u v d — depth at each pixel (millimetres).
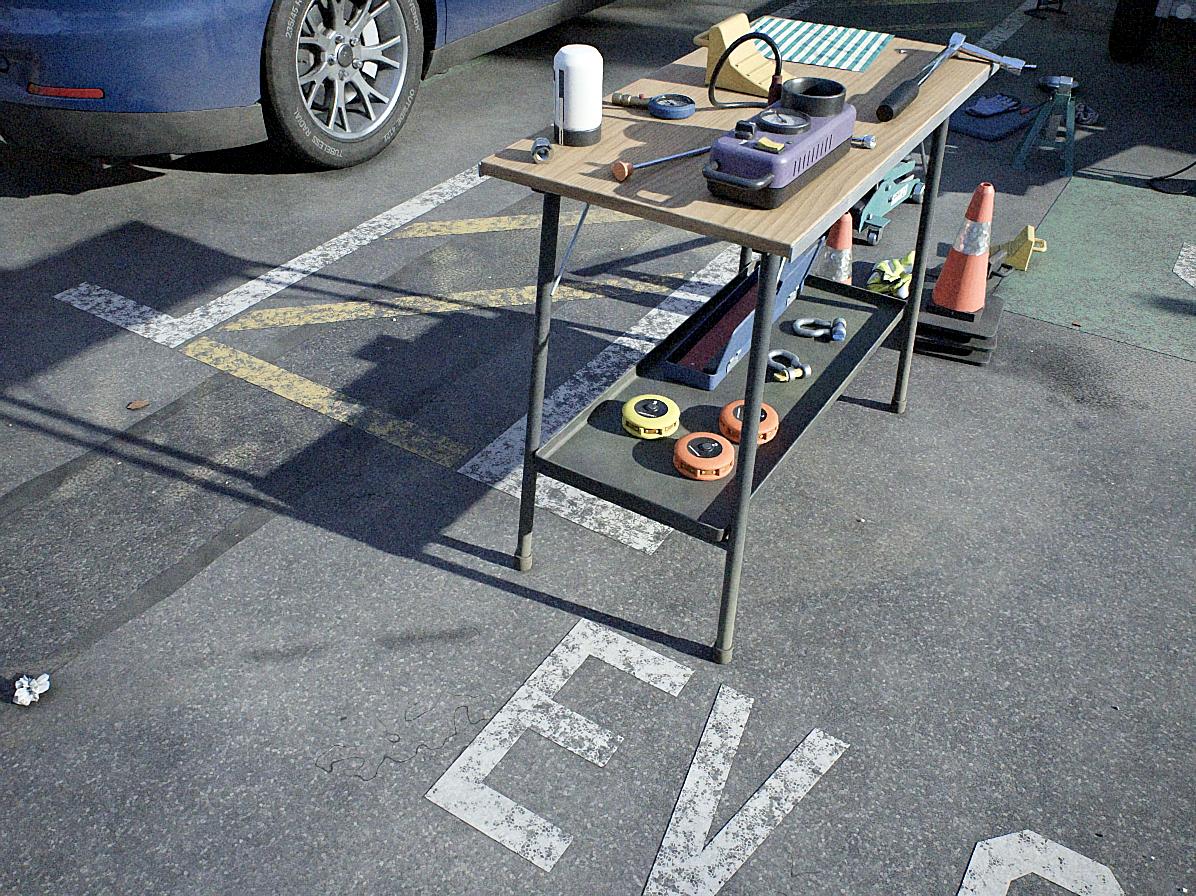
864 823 1467
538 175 1377
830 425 2244
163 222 3005
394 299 2658
